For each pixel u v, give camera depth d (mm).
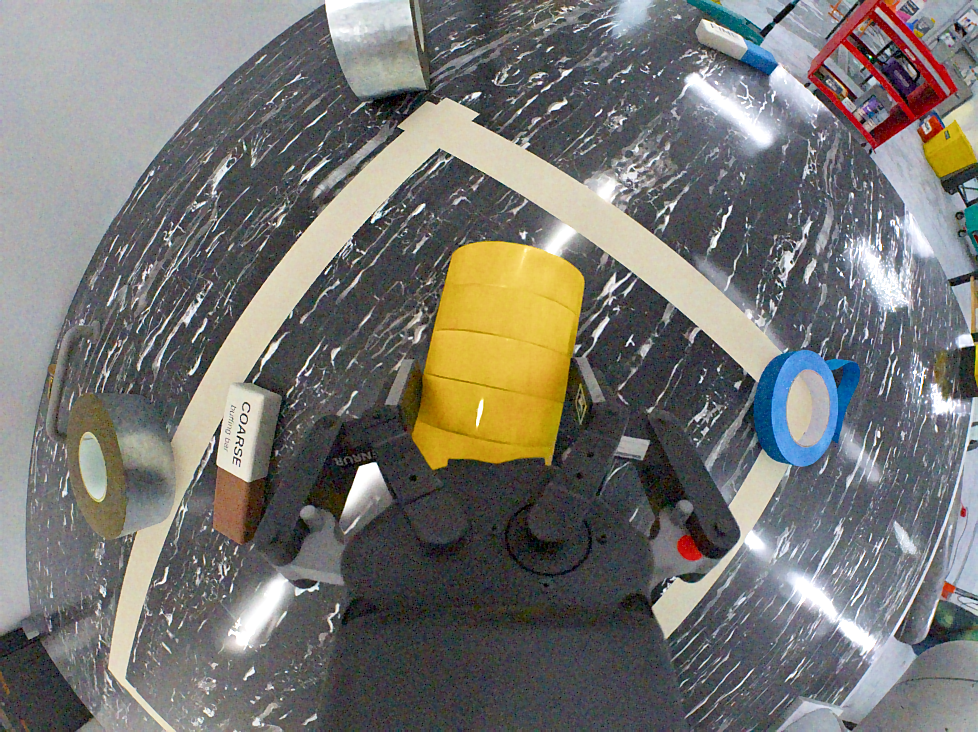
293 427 213
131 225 230
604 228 232
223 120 244
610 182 237
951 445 219
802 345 227
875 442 219
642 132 245
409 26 151
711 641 198
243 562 199
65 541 182
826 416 202
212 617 190
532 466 99
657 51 262
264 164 236
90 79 103
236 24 204
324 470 96
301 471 92
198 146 240
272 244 227
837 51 1326
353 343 220
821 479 214
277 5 223
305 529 80
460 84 247
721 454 216
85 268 222
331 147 238
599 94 249
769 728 173
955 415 224
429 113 242
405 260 227
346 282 225
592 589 64
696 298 228
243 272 225
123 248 227
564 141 241
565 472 88
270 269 225
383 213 231
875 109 909
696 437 217
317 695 185
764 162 248
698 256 232
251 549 201
